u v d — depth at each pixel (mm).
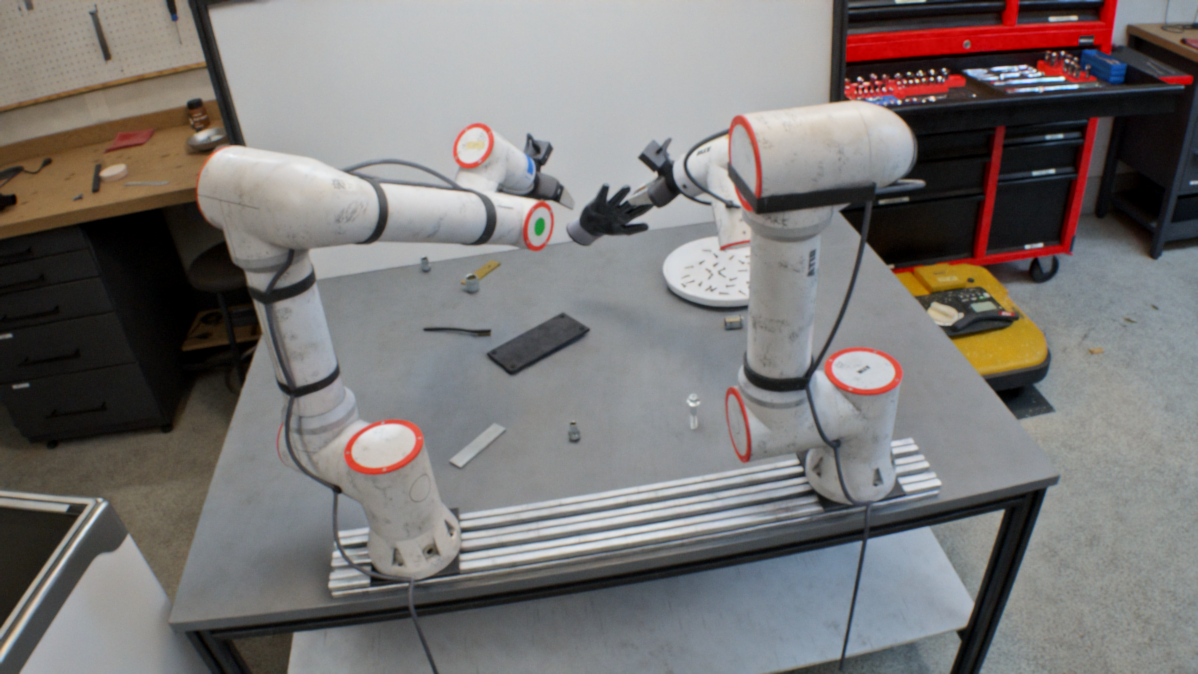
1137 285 3038
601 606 1786
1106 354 2701
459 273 2097
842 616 1698
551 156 2049
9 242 2291
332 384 1192
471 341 1833
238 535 1387
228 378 2702
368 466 1142
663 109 2020
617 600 1796
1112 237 3366
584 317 1873
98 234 2420
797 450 1218
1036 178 2782
